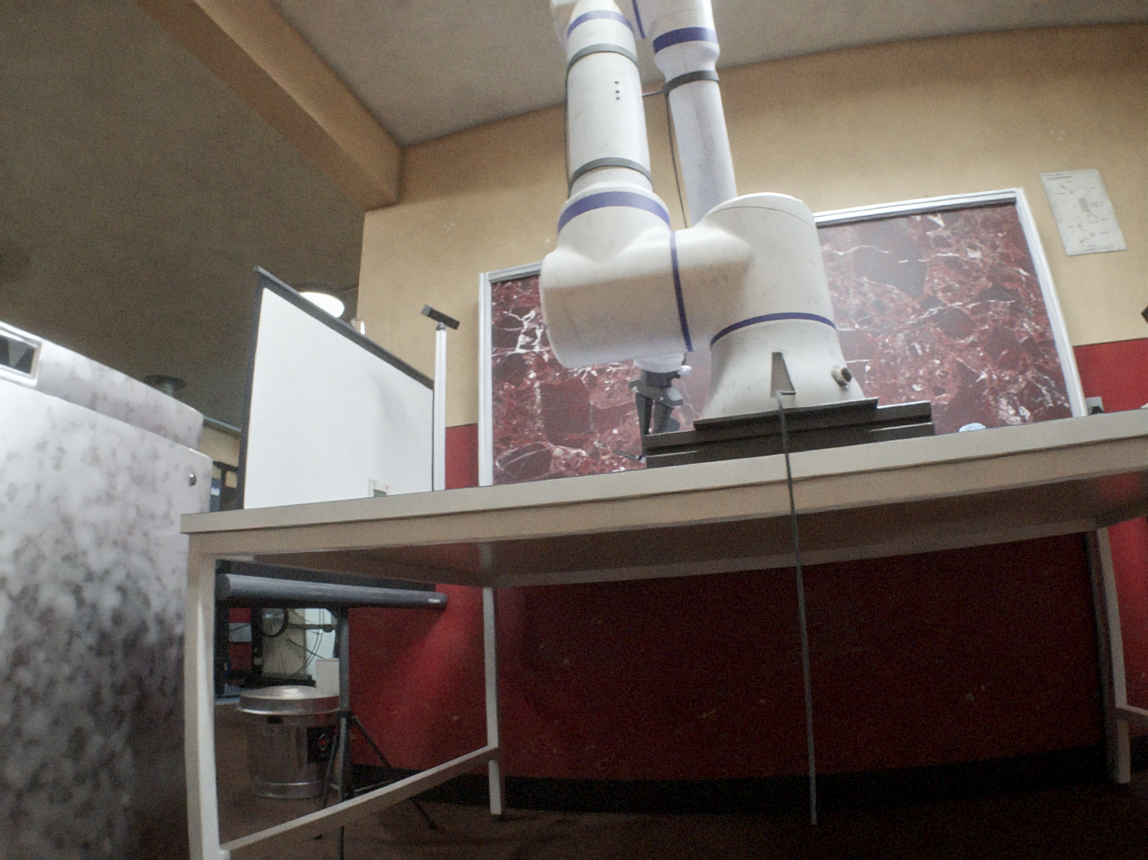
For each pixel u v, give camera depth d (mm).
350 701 2117
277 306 1506
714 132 1081
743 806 1684
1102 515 1405
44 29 1729
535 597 2011
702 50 1045
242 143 2475
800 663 1737
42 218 2733
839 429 706
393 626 2132
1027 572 1598
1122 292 1658
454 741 1979
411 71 2207
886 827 1405
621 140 928
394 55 2125
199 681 882
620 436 1939
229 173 2648
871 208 1831
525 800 1867
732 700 1769
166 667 1047
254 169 2645
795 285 763
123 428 1008
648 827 1630
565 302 839
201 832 824
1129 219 1688
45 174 2437
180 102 2196
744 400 732
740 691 1768
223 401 5486
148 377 4826
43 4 1634
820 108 2094
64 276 3270
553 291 843
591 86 972
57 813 759
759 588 1820
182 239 3090
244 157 2560
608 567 1766
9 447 793
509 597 2036
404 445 2003
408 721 2040
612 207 860
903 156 1967
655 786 1769
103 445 962
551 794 1849
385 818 1754
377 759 2041
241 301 3791
